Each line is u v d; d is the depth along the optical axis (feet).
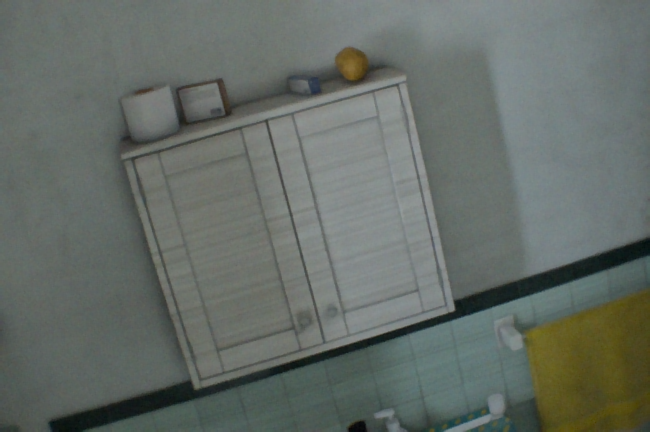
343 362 7.912
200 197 6.808
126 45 6.970
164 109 6.698
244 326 7.110
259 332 7.144
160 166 6.678
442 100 7.548
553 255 8.074
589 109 7.814
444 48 7.448
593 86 7.771
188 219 6.830
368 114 6.879
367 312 7.252
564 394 8.084
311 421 7.989
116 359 7.546
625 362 8.100
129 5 6.902
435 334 8.013
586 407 8.152
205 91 6.868
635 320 8.054
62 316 7.373
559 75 7.689
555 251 8.069
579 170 7.930
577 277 8.140
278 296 7.104
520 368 8.259
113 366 7.555
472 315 8.039
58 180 7.112
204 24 7.046
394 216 7.128
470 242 7.892
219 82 6.839
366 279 7.207
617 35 7.704
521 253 8.009
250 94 7.243
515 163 7.800
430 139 7.608
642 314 8.056
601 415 8.250
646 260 8.252
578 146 7.875
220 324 7.069
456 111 7.593
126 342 7.528
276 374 7.812
